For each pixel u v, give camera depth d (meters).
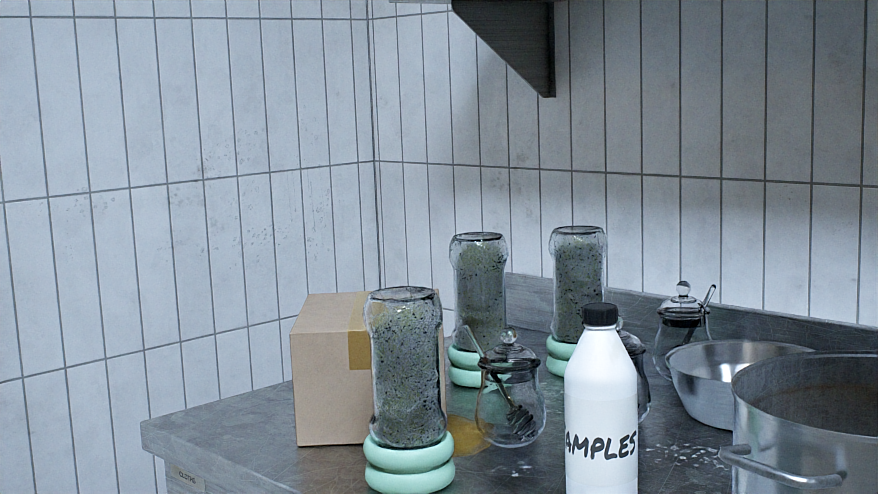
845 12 1.300
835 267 1.358
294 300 1.910
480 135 1.795
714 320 1.479
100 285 1.643
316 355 1.208
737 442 0.861
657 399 1.352
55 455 1.616
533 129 1.705
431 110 1.875
